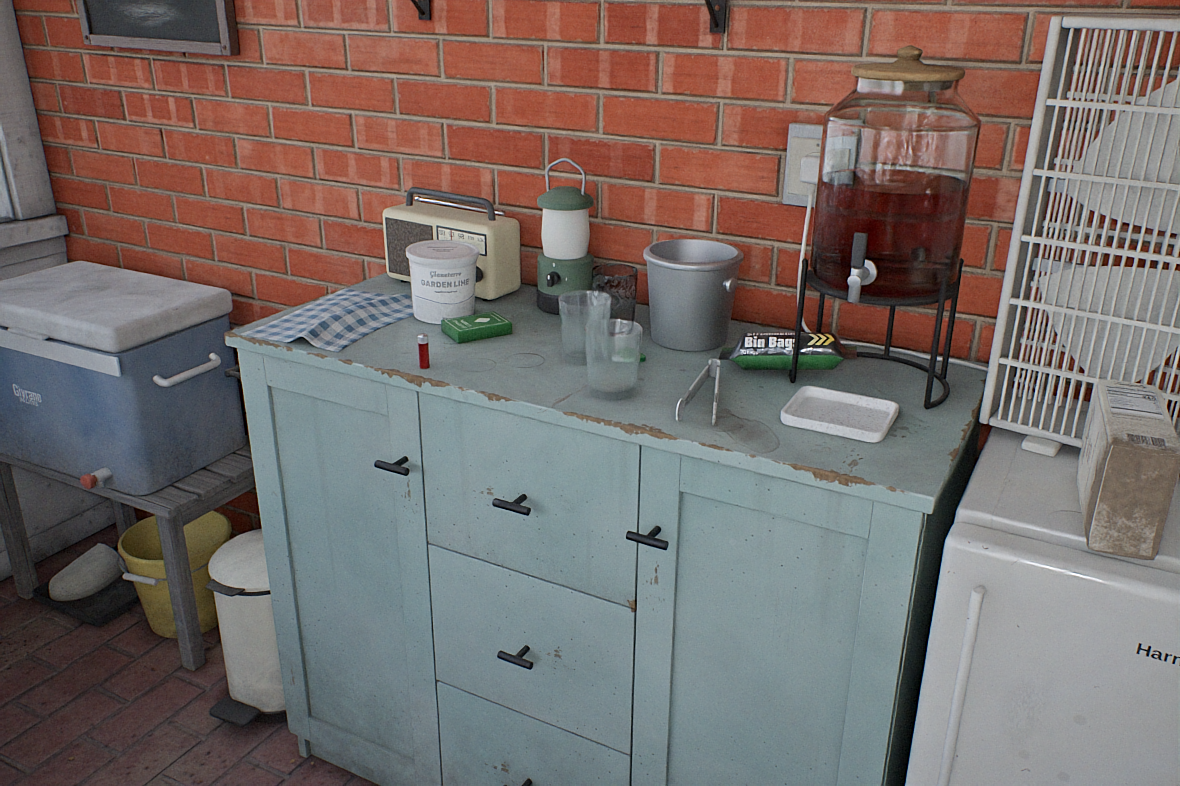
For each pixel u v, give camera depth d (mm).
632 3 1565
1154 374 1392
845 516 1182
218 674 2150
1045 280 1226
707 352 1518
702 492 1266
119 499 2047
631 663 1421
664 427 1270
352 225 1989
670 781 1474
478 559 1499
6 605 2376
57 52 2221
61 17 2179
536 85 1695
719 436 1247
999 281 1446
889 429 1272
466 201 1720
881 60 1424
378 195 1933
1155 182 1109
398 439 1489
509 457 1398
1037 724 1103
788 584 1261
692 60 1550
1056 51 1130
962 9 1354
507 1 1664
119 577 2473
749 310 1646
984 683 1117
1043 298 1216
